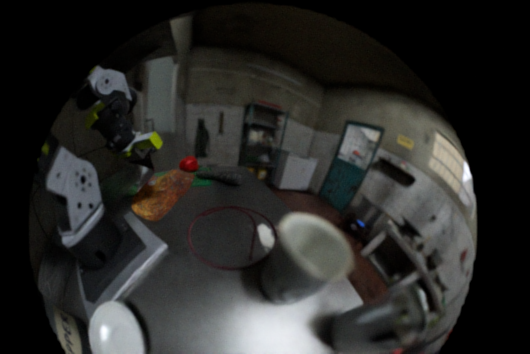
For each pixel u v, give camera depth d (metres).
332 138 1.781
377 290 0.847
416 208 0.655
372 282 0.940
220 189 0.346
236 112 1.492
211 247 0.184
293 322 0.112
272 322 0.112
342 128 1.476
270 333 0.101
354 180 1.689
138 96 0.185
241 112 1.515
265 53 0.628
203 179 0.392
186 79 0.742
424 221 0.539
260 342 0.093
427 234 0.491
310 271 0.066
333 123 1.597
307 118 1.840
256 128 1.658
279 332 0.103
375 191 1.302
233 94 1.225
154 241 0.157
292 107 1.609
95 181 0.066
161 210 0.233
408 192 0.745
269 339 0.096
